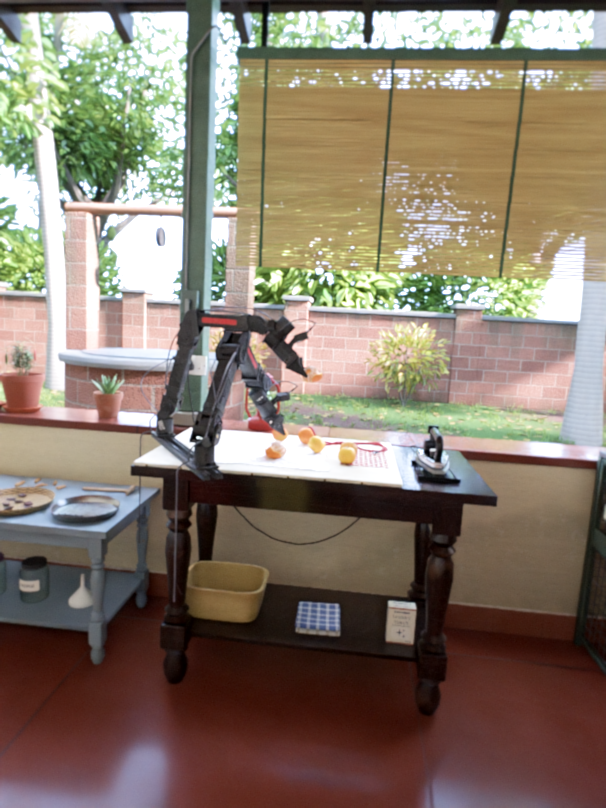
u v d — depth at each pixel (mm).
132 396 4590
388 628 1764
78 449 2329
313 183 2386
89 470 2337
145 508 2194
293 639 1758
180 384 1859
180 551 1721
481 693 1840
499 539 2183
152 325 10013
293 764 1498
